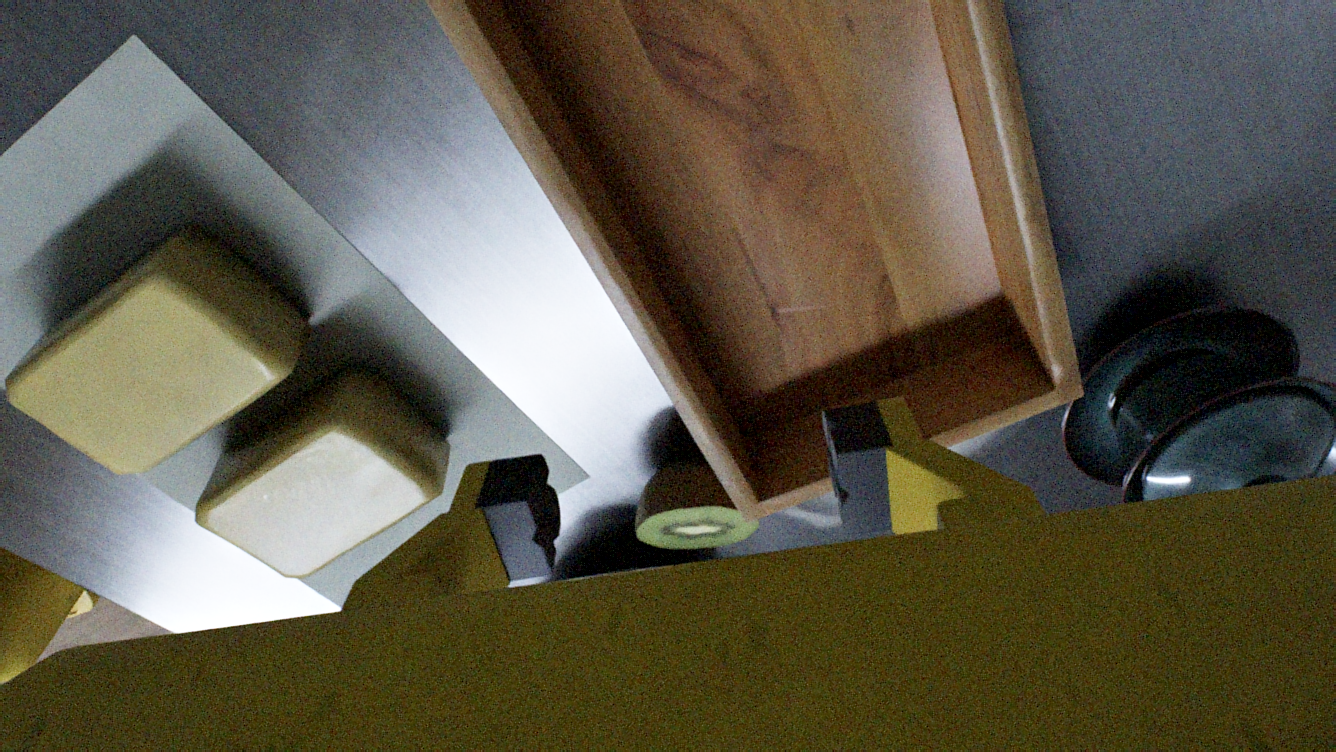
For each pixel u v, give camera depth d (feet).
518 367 1.244
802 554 0.355
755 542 1.519
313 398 1.198
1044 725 0.265
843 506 0.476
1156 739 0.254
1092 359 1.319
